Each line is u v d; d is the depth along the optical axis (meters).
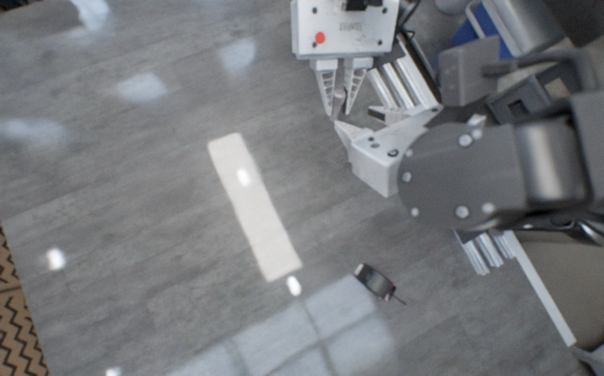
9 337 0.531
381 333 0.549
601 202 0.099
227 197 0.570
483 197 0.111
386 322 0.554
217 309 0.528
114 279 0.520
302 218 0.577
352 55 0.289
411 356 0.546
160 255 0.536
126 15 0.626
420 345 0.552
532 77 1.127
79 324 0.501
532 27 1.086
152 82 0.602
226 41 0.638
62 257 0.519
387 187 0.201
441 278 0.581
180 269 0.535
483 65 0.149
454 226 0.121
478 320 0.572
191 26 0.637
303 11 0.243
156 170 0.567
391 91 0.655
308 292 0.550
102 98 0.584
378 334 0.548
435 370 0.545
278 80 0.632
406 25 1.436
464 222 0.117
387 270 0.574
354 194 0.598
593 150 0.096
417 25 1.442
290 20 0.665
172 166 0.571
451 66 0.149
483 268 0.577
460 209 0.118
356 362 0.534
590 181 0.098
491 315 0.577
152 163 0.568
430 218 0.131
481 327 0.570
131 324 0.509
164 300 0.522
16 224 0.522
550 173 0.095
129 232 0.539
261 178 0.585
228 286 0.538
